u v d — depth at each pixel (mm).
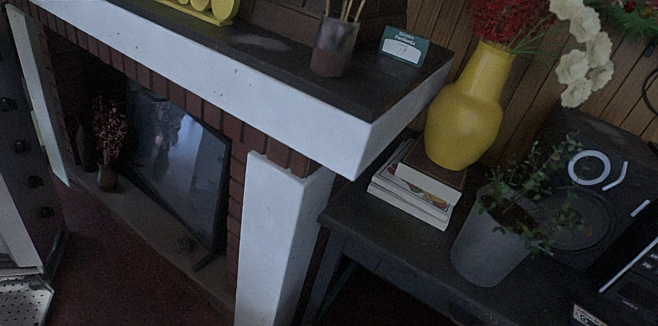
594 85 568
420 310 1460
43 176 1085
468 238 639
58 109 1277
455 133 758
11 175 888
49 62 1154
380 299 1462
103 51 889
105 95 1391
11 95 880
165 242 1244
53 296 1058
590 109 890
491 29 716
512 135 1030
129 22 682
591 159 643
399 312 1428
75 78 1255
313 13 654
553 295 675
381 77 625
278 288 895
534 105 963
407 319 1407
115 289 1188
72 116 1312
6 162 863
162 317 1156
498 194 557
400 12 996
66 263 1211
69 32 954
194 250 1251
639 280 632
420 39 713
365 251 759
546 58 897
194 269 1175
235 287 1083
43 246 1076
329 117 525
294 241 796
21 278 1081
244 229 857
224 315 1171
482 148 776
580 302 675
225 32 632
